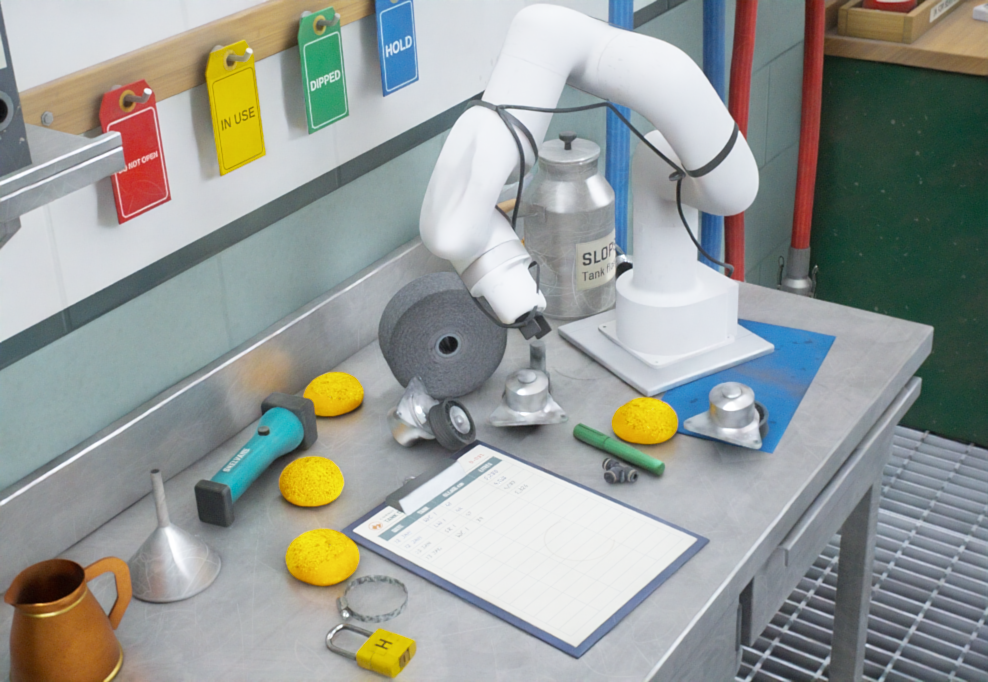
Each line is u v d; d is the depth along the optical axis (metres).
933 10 2.997
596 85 1.559
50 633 1.287
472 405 1.741
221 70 1.538
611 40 1.548
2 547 1.446
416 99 1.903
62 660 1.292
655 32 2.429
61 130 1.400
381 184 1.881
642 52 1.511
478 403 1.744
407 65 1.812
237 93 1.565
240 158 1.591
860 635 2.071
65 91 1.394
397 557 1.470
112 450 1.545
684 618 1.364
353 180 1.829
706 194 1.620
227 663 1.344
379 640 1.333
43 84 1.382
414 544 1.486
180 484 1.622
